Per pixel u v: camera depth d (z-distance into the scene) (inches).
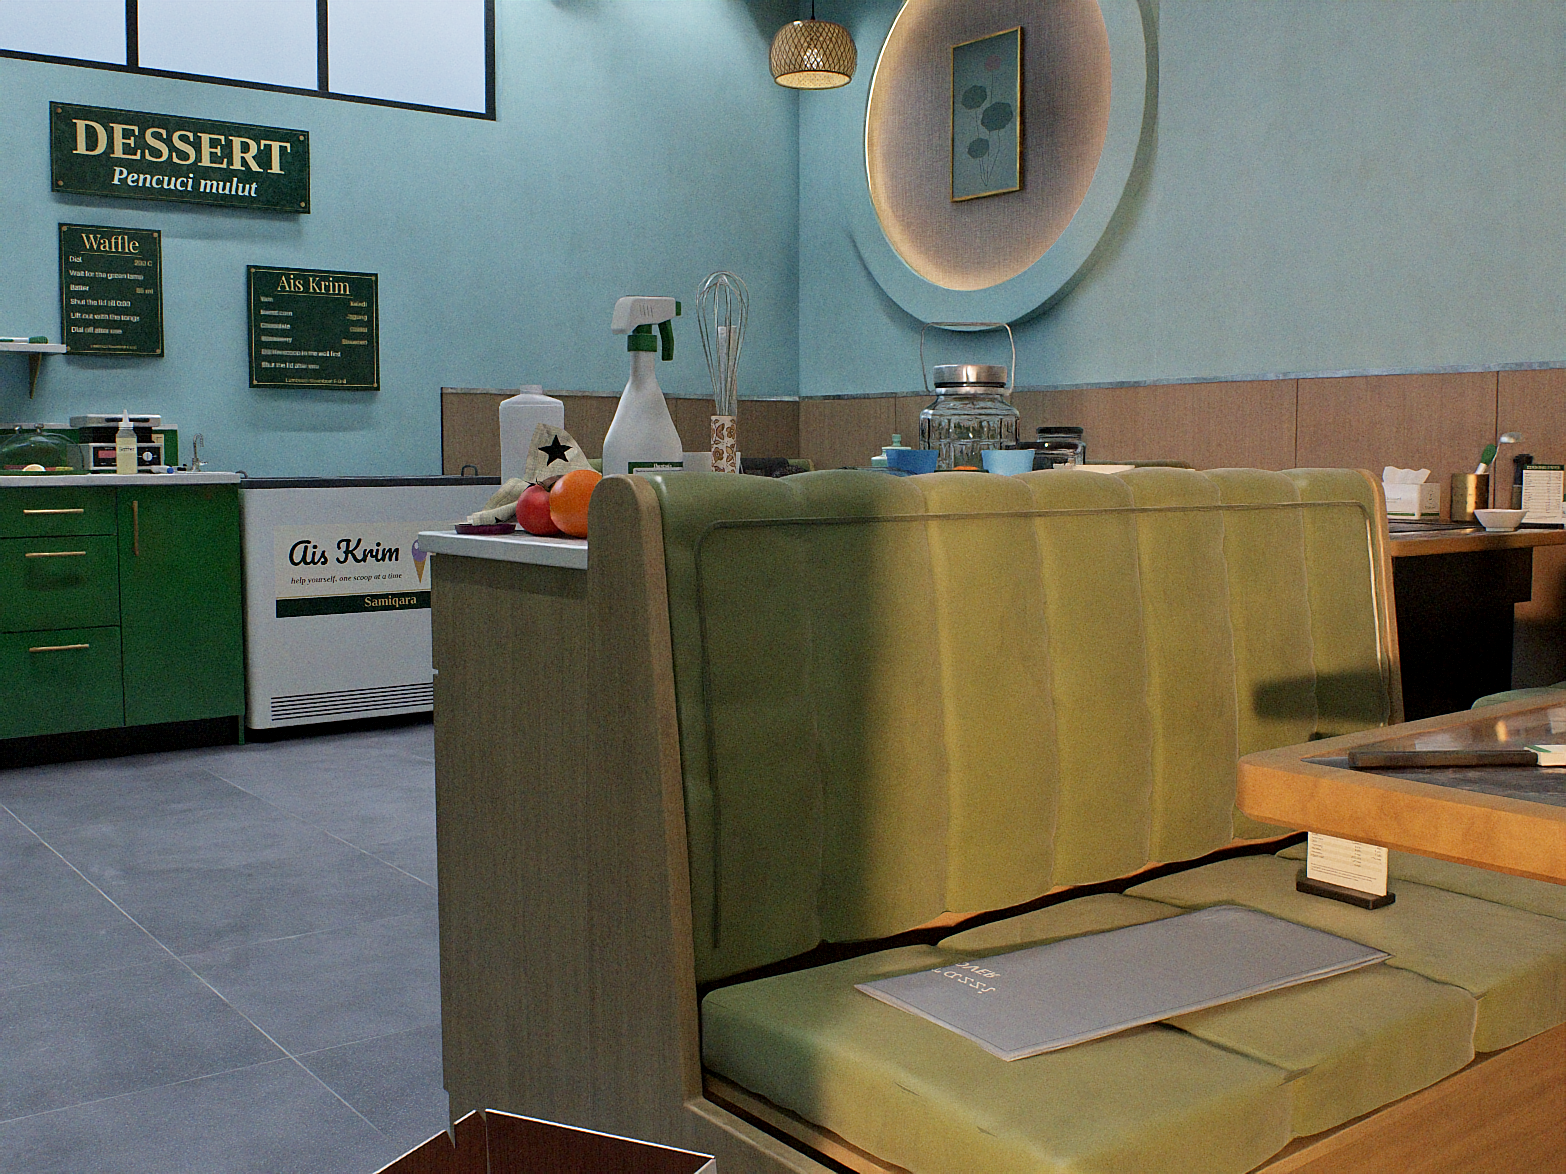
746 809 59.07
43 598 181.04
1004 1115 46.49
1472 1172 61.74
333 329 226.10
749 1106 55.75
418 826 154.67
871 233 258.66
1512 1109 63.44
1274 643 79.73
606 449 66.66
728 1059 56.23
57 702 182.76
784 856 60.37
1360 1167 56.40
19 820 156.17
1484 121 173.98
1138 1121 46.47
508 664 70.09
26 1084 90.01
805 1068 52.60
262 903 127.67
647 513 57.19
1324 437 191.99
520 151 243.52
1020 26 232.24
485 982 73.74
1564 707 44.51
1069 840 70.75
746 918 59.56
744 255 271.14
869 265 259.49
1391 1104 54.63
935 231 250.32
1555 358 169.20
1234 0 199.49
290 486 198.41
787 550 61.14
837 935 62.74
